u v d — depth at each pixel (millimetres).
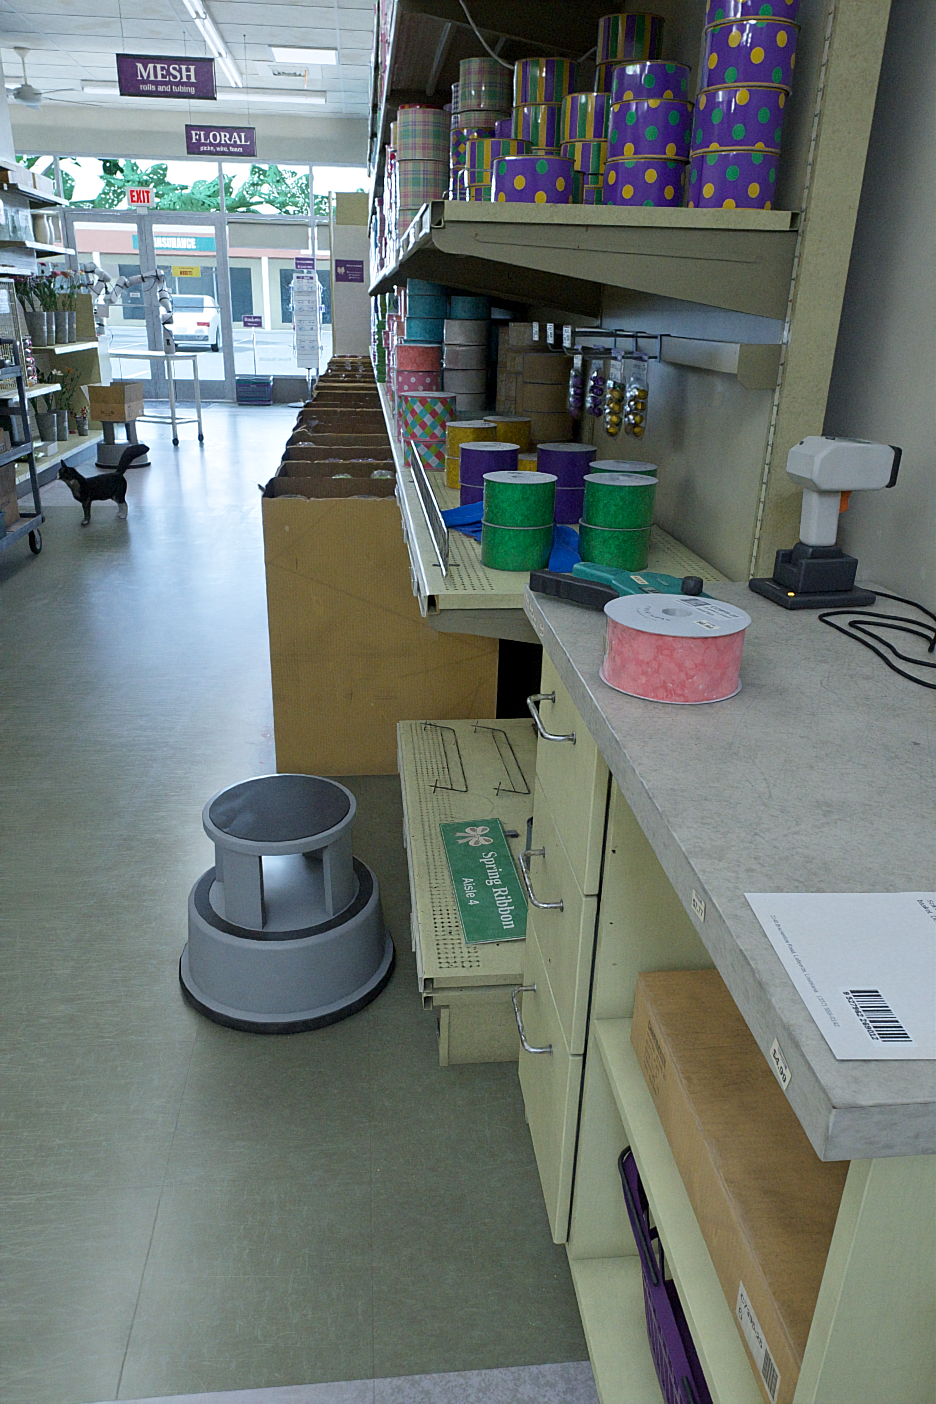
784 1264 696
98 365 8145
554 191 1264
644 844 981
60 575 4521
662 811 679
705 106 1178
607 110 1524
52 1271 1294
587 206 1164
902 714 854
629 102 1236
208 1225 1364
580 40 1997
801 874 606
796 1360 641
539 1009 1298
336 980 1743
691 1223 827
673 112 1230
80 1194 1406
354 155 11493
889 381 1260
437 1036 1715
